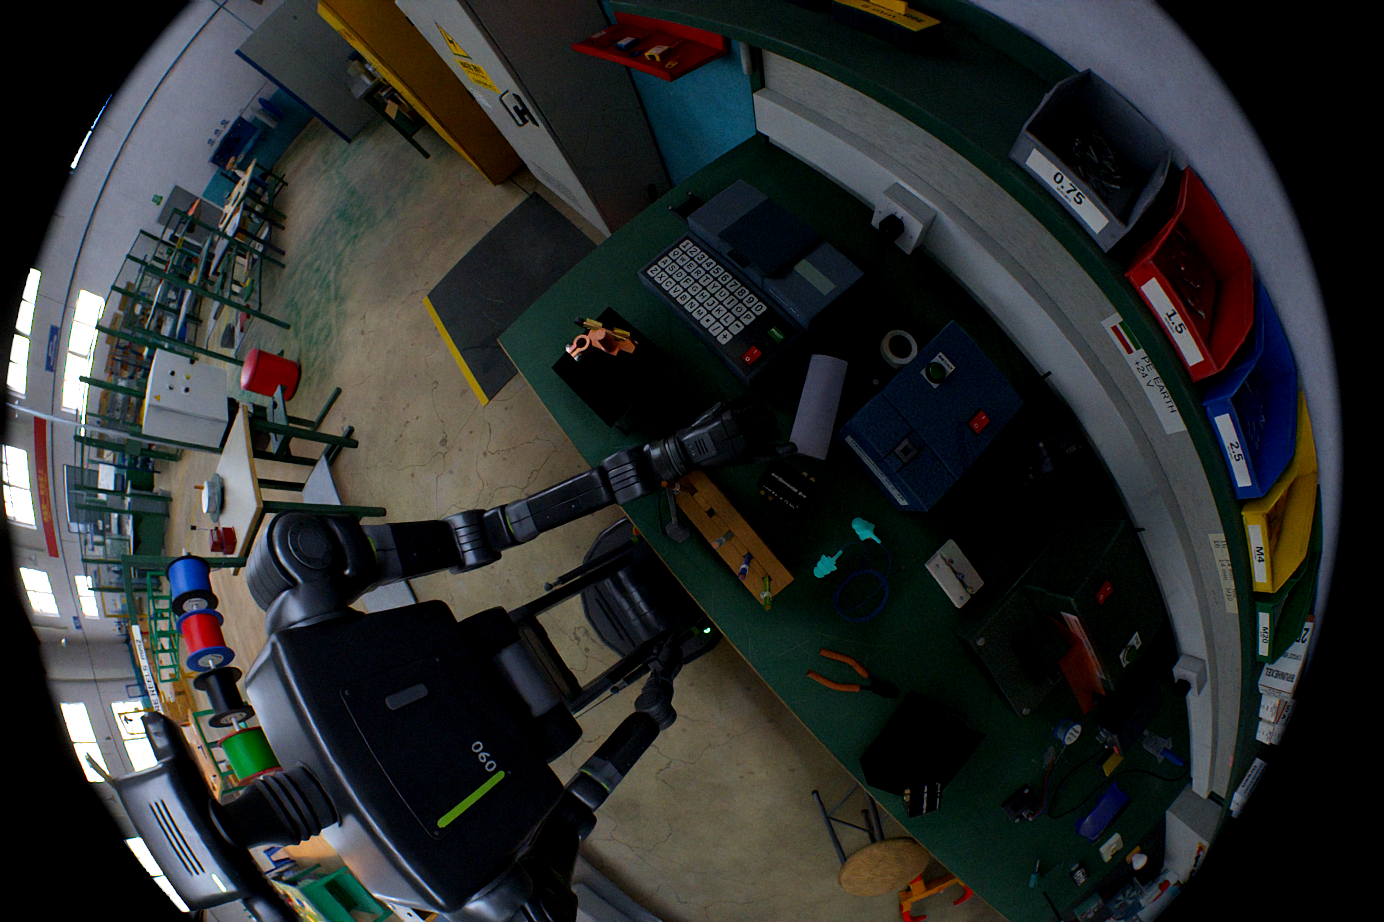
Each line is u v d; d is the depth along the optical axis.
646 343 0.623
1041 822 0.399
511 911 0.192
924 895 0.944
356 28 0.648
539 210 1.872
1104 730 0.377
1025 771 0.449
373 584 0.382
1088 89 0.121
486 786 0.291
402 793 0.214
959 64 0.201
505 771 0.325
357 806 0.175
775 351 0.613
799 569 0.614
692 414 0.681
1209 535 0.250
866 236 0.651
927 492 0.468
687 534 0.581
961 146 0.206
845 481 0.615
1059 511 0.518
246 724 2.051
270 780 0.145
